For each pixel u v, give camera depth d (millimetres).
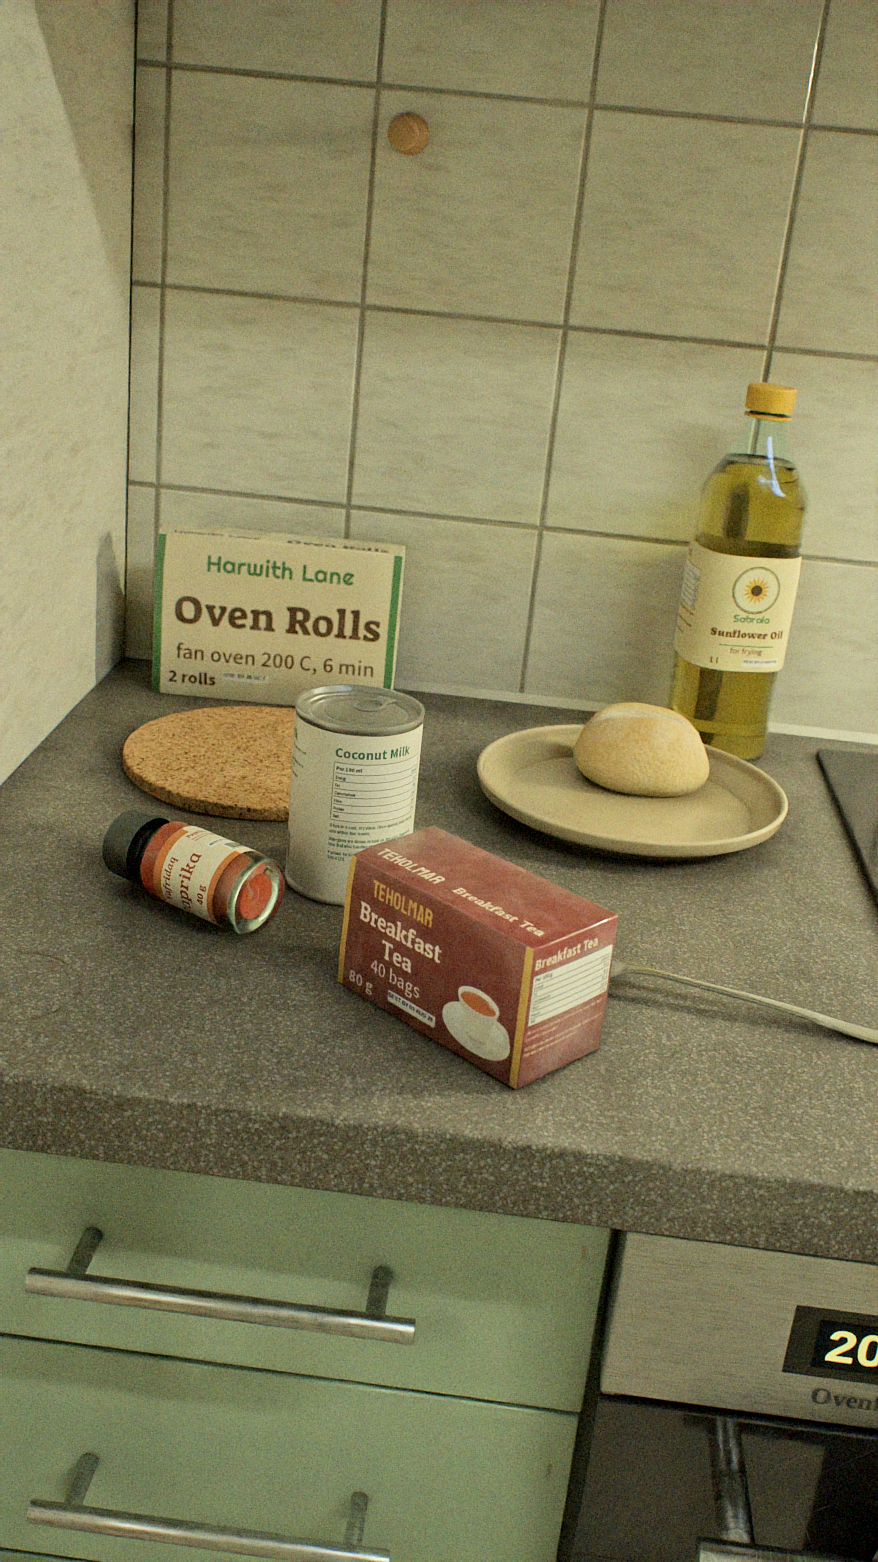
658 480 1185
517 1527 826
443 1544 835
